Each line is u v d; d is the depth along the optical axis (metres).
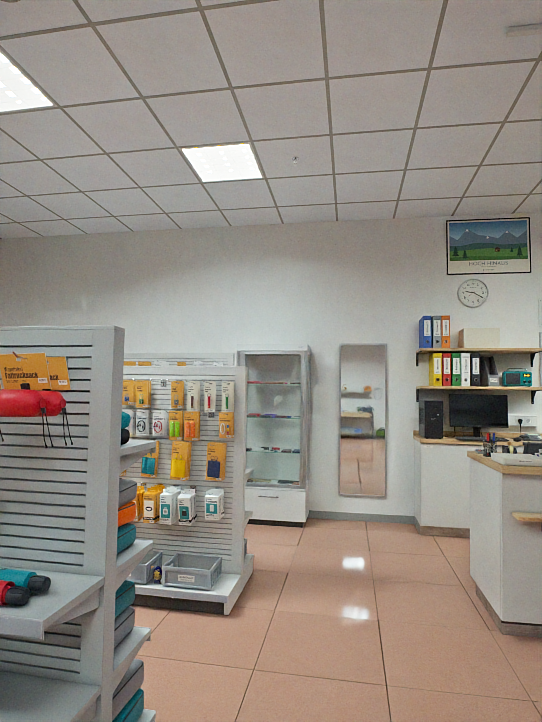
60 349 1.331
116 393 1.319
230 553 2.890
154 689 1.912
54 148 3.547
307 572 3.257
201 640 2.314
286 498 4.397
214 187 4.188
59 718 1.105
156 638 2.323
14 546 1.325
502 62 2.547
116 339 1.317
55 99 2.948
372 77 2.703
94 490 1.282
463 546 3.885
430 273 4.724
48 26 2.349
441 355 4.367
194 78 2.739
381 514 4.631
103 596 1.255
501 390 4.526
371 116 3.083
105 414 1.292
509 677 2.028
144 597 2.675
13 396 1.123
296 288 4.957
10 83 2.831
